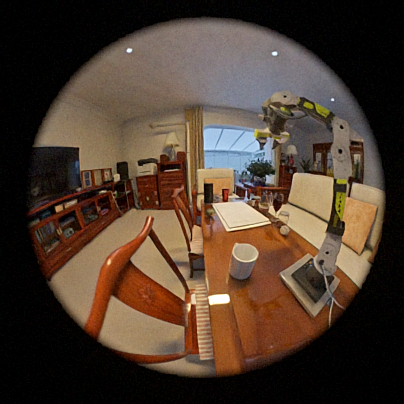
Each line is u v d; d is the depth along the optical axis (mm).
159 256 950
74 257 467
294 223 720
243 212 734
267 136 317
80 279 294
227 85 1149
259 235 484
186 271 791
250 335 77
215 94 1460
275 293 176
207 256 379
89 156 1116
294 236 412
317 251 256
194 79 1004
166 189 2166
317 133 1708
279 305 133
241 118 2183
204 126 2234
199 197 1719
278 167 2355
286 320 79
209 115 2135
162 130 2164
